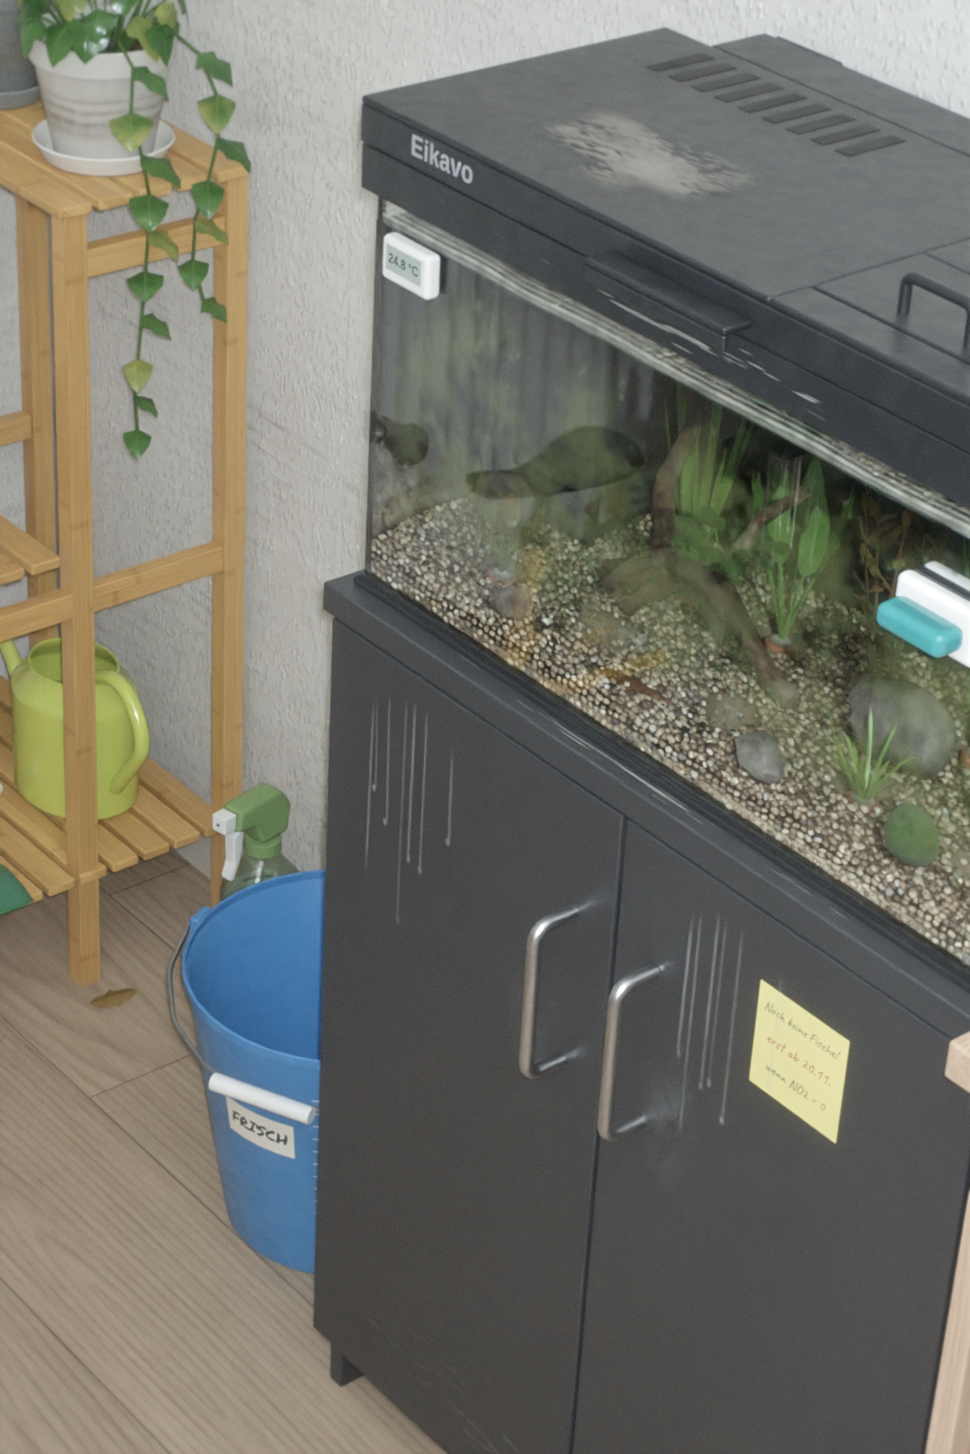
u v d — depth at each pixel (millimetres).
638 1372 2137
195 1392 2520
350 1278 2421
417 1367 2379
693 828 1905
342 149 2610
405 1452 2474
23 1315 2587
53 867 2919
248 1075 2526
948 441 1647
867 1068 1842
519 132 1923
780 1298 1980
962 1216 1820
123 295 2960
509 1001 2126
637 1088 2036
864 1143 1866
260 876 2953
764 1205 1964
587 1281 2163
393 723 2137
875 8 2083
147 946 3042
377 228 2012
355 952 2268
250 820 2839
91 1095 2840
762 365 1748
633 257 1805
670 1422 2124
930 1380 1884
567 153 1897
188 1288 2625
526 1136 2160
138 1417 2493
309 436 2780
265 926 2704
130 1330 2578
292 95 2644
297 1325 2593
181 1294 2619
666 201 1838
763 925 1880
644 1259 2090
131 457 3039
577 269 1851
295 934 2723
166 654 3101
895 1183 1854
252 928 2695
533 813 2036
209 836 3117
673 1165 2030
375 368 2060
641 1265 2095
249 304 2793
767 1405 2027
